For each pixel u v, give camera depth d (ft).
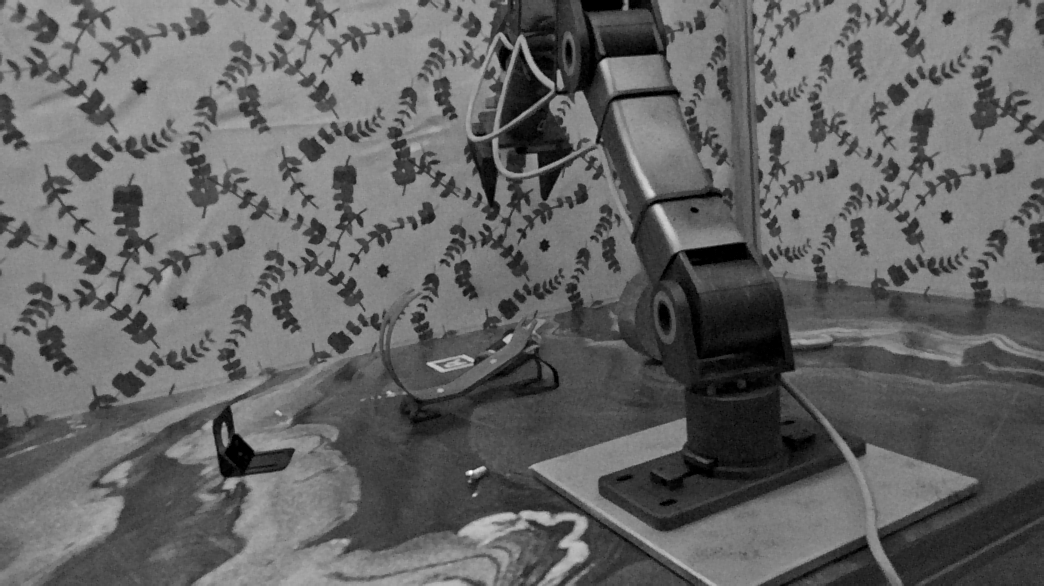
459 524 1.661
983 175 3.113
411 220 3.377
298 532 1.699
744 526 1.473
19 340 2.726
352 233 3.257
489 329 3.596
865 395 2.213
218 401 2.822
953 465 1.710
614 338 3.184
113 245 2.831
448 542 1.586
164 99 2.853
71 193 2.747
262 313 3.119
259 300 3.107
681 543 1.433
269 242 3.098
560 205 3.736
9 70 2.616
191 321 2.993
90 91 2.737
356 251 3.275
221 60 2.930
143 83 2.813
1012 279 3.082
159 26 2.816
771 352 1.690
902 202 3.460
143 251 2.882
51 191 2.717
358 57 3.178
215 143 2.956
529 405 2.422
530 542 1.552
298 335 3.200
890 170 3.486
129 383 2.914
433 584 1.431
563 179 3.726
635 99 1.932
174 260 2.937
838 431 1.810
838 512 1.491
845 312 3.240
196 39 2.880
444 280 3.489
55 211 2.730
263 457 2.167
